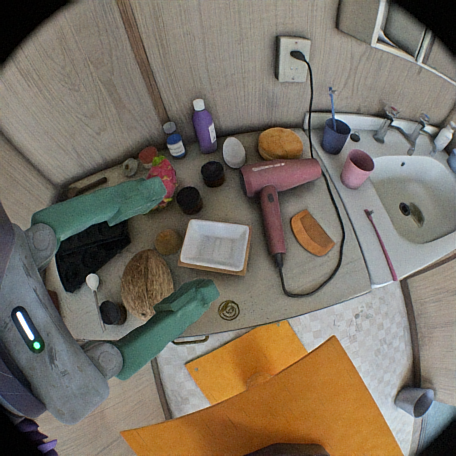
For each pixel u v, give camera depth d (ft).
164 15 0.690
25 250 0.182
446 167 1.614
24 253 0.178
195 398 3.071
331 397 0.906
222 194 1.595
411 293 3.145
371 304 3.461
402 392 2.438
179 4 0.636
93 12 0.474
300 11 0.728
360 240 1.381
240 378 3.162
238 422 0.899
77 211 0.302
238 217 1.514
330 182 1.578
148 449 0.799
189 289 0.458
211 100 1.457
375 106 1.555
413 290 3.082
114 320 1.165
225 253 1.341
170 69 1.110
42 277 1.426
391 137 1.790
